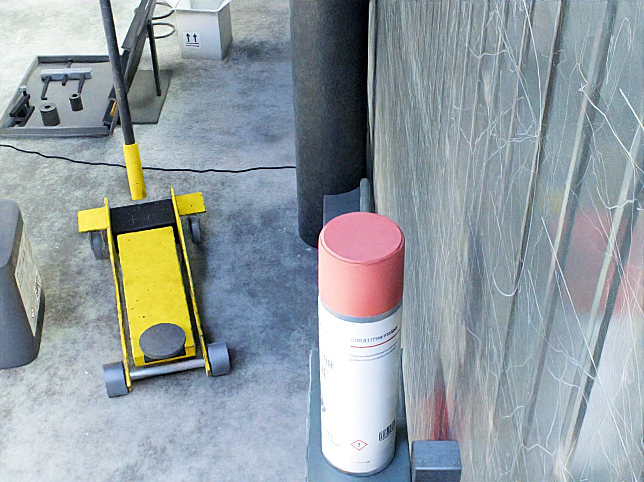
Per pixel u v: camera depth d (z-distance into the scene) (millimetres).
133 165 2472
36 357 2202
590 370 352
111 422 2041
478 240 630
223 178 2823
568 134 384
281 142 2989
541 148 434
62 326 2296
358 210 2343
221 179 2819
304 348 2220
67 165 2897
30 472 1933
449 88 786
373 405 690
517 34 490
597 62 340
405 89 1286
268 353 2208
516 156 495
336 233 623
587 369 357
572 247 378
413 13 1146
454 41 751
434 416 926
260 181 2807
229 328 2281
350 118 2265
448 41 791
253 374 2152
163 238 2336
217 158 2916
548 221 421
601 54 335
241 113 3146
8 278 2022
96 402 2089
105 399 2096
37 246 2561
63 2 3941
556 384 407
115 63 2392
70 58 3402
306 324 2288
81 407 2078
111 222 2450
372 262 600
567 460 389
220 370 2110
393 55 1551
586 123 356
